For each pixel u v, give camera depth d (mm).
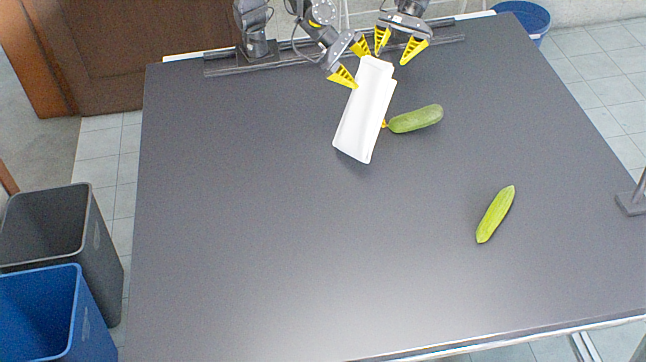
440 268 1289
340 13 2791
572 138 1538
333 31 1422
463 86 1711
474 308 1217
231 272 1315
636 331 2017
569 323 1190
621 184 1421
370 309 1230
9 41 2687
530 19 3015
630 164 2543
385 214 1402
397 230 1367
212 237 1386
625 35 3185
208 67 1851
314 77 1783
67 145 2848
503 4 3001
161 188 1505
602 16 3252
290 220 1407
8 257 1911
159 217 1438
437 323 1199
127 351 1198
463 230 1356
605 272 1257
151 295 1286
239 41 2811
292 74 1800
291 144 1587
